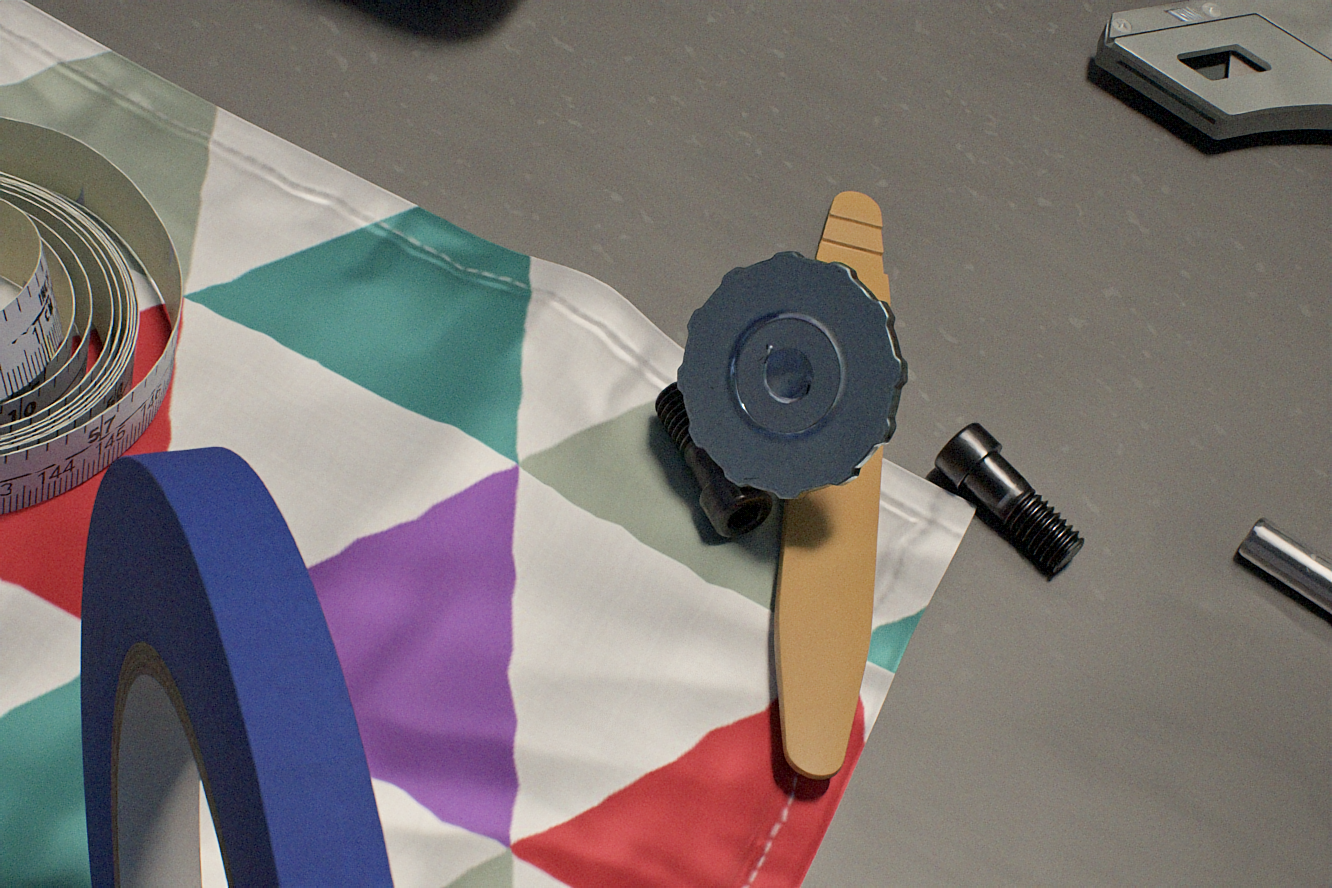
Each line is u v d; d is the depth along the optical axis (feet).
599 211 1.492
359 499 1.326
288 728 0.761
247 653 0.775
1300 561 1.417
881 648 1.341
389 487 1.334
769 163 1.548
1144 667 1.377
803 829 1.265
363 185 1.460
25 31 1.475
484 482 1.343
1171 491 1.458
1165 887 1.294
